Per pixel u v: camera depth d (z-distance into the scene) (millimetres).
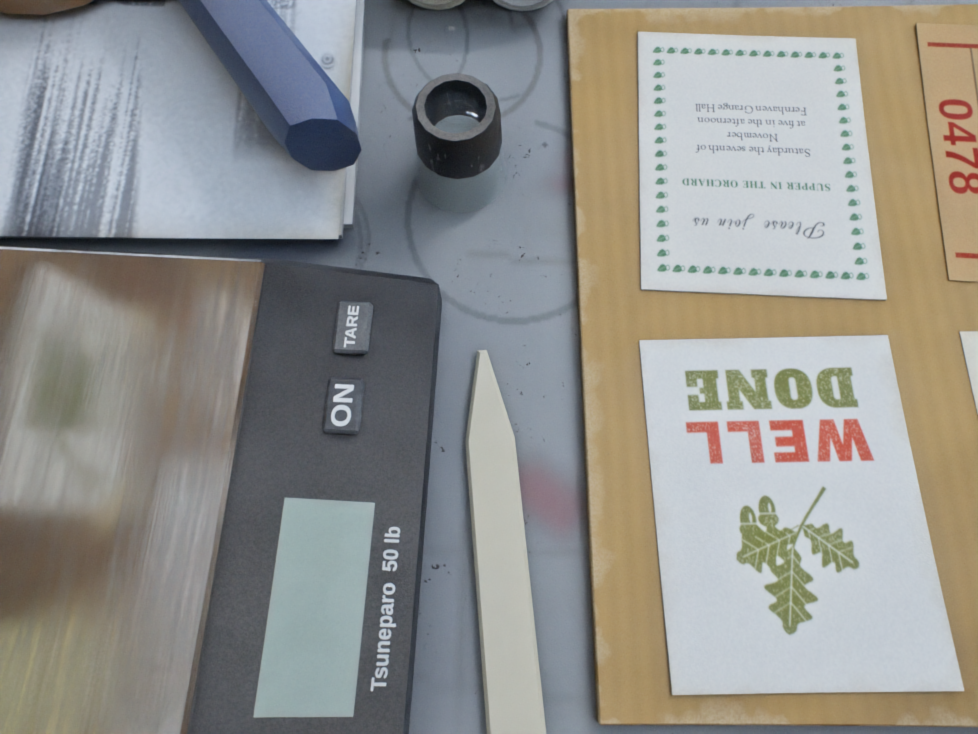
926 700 244
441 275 298
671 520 261
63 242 301
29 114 310
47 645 215
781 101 317
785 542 259
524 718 242
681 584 254
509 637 250
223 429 236
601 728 246
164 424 236
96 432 235
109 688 212
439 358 286
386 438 252
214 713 217
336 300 263
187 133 308
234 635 224
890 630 250
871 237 296
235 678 220
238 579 228
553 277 298
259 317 255
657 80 320
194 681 214
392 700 228
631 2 342
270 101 258
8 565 222
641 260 293
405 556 242
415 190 310
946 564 258
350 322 258
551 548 264
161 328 246
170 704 211
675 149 309
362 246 302
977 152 310
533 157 315
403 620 236
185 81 316
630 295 289
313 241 302
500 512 263
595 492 265
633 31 329
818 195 302
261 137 308
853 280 290
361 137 318
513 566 257
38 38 322
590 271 292
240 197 298
